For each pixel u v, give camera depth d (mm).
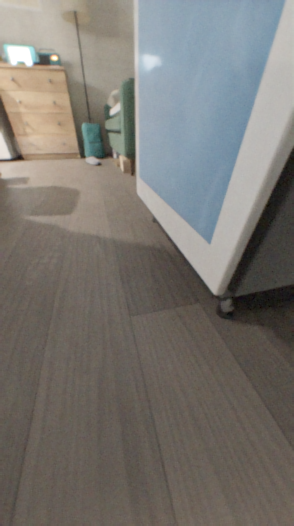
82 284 474
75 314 398
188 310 406
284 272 282
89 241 654
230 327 372
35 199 1038
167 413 260
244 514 192
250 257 247
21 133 2118
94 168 1833
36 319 387
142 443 235
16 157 2522
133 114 1236
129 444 234
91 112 2445
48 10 1861
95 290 456
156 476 213
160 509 194
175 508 195
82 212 878
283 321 383
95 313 400
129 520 189
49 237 678
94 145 2221
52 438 239
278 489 205
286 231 221
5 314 398
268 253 241
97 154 2289
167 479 211
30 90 1917
